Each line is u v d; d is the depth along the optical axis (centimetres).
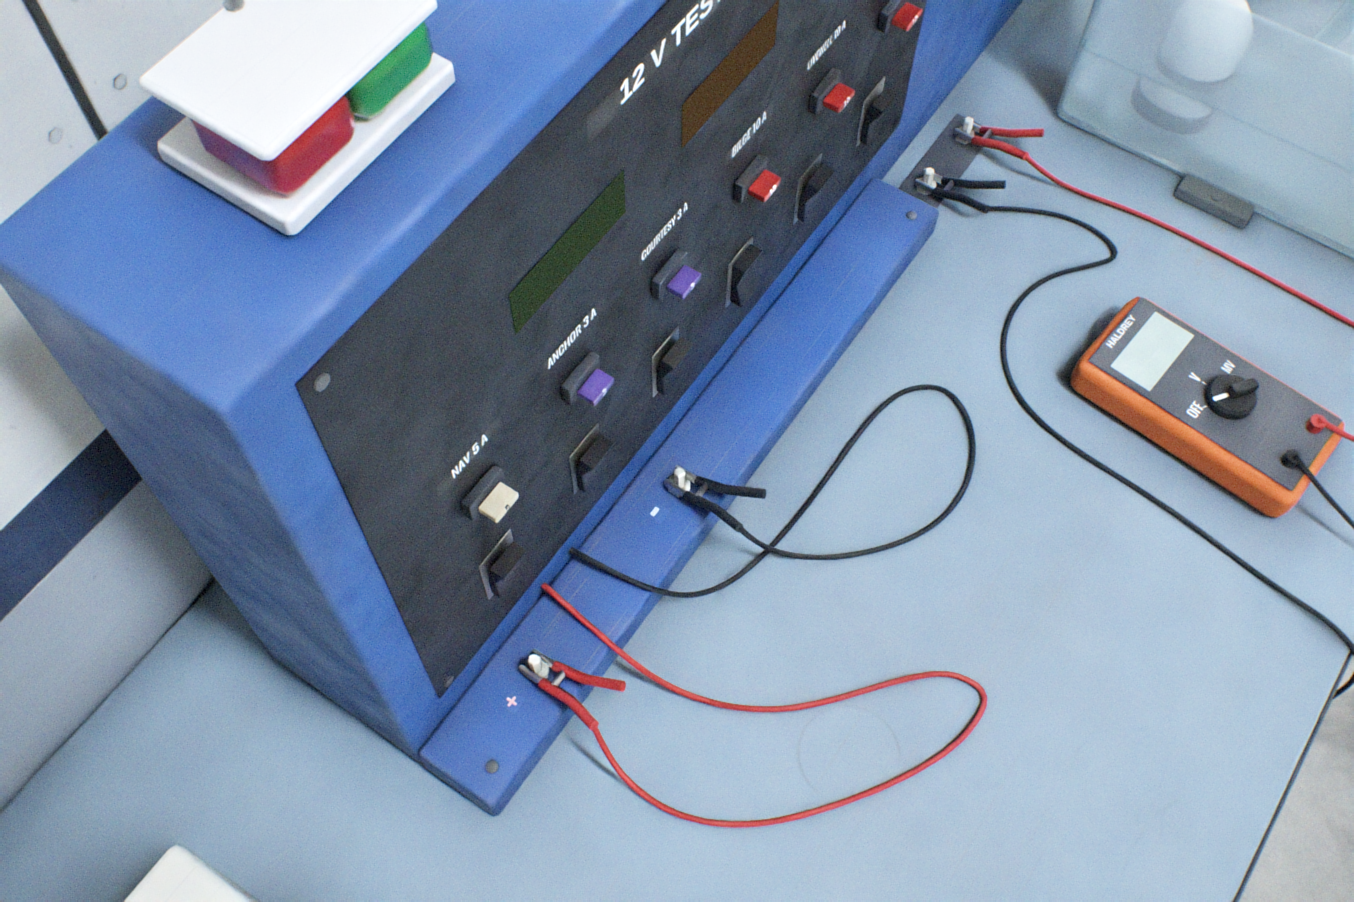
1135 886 82.4
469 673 84.3
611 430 83.2
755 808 84.5
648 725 87.1
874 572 92.4
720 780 85.4
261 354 48.4
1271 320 102.8
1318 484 91.7
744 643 89.8
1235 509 94.9
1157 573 92.5
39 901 81.5
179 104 48.2
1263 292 104.1
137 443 60.5
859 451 97.0
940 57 104.8
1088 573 92.5
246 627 90.2
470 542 72.9
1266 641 90.2
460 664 81.6
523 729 83.8
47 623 79.0
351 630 65.9
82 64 60.2
